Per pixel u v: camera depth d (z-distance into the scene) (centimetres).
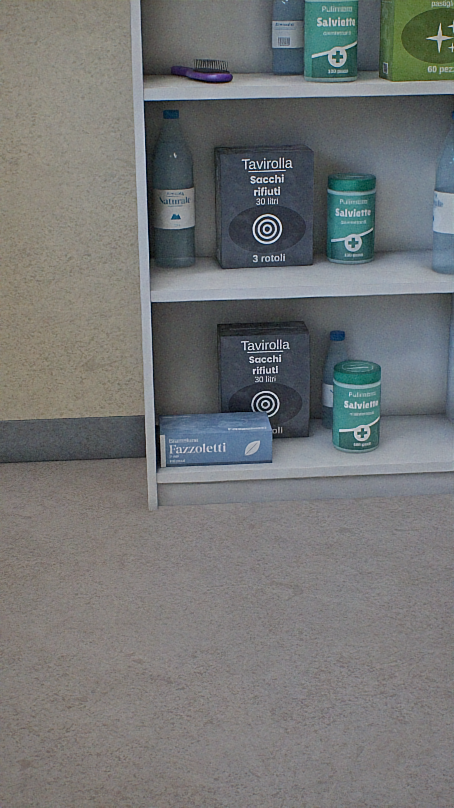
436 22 230.2
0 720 184.7
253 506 256.1
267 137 260.0
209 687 192.3
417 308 274.8
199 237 265.9
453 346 274.1
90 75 254.6
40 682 194.3
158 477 252.9
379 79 237.6
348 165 263.2
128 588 223.2
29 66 253.1
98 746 178.2
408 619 211.3
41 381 275.5
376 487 259.0
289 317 273.3
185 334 272.8
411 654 200.6
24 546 239.9
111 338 273.4
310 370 277.7
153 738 179.8
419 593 219.9
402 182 265.3
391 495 259.8
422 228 268.9
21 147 258.4
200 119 257.8
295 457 259.8
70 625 210.9
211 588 222.7
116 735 180.7
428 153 263.6
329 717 184.2
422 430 273.7
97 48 253.0
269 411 267.9
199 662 199.2
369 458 258.7
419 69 232.6
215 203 260.6
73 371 275.3
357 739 178.9
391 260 261.6
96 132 258.5
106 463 279.3
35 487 267.0
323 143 261.3
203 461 255.7
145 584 224.5
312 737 179.5
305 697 189.3
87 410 278.5
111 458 281.7
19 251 265.5
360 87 230.1
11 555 236.3
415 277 247.3
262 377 265.2
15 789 169.1
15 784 170.2
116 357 274.9
